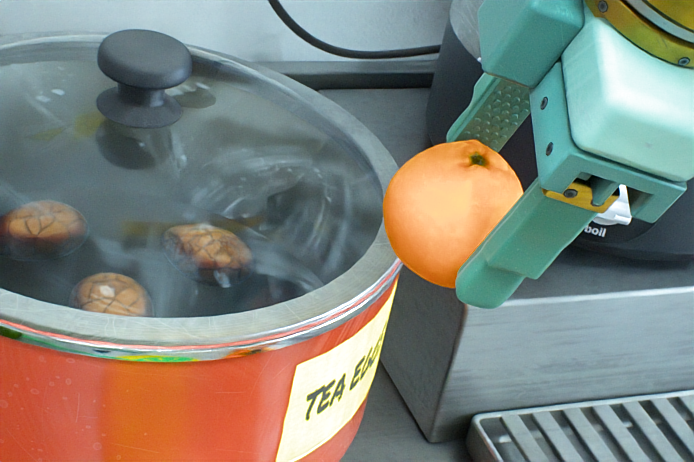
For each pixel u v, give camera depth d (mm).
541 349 856
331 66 1008
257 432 645
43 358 597
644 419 890
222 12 979
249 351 610
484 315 823
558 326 850
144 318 602
